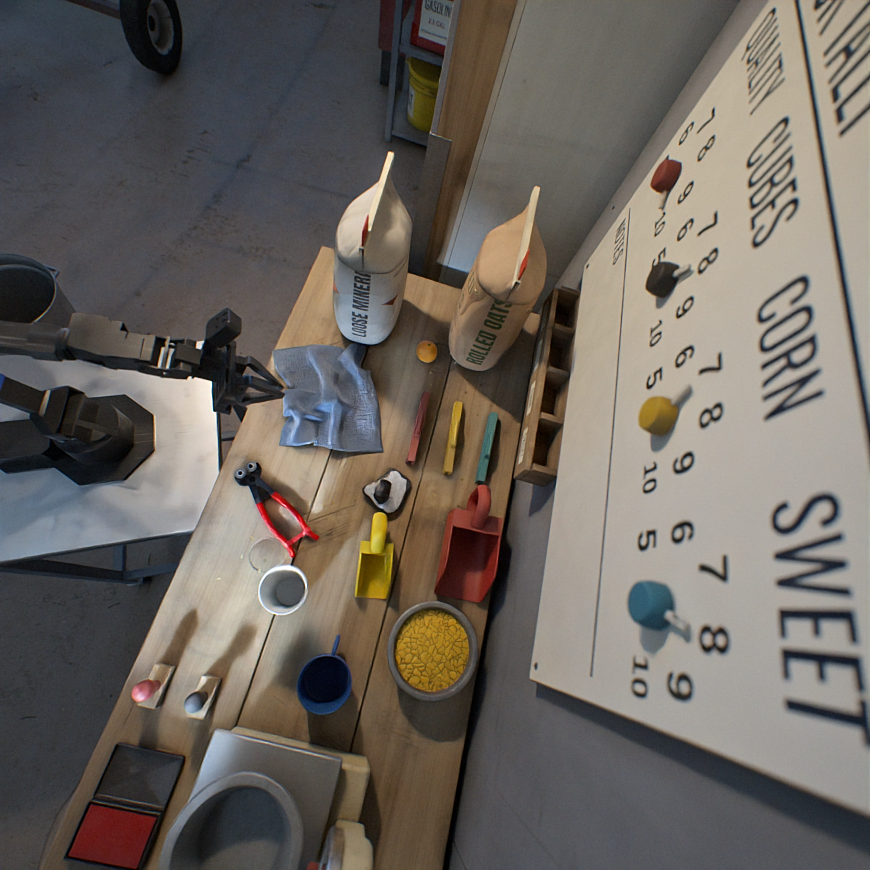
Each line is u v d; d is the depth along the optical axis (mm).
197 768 721
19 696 1407
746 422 362
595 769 451
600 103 779
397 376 1044
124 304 1943
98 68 2401
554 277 1163
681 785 346
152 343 652
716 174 516
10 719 1384
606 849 405
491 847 623
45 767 1359
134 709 733
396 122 2563
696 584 365
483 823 670
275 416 956
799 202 375
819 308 325
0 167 2074
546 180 929
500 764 670
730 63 562
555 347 942
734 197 468
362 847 519
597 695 453
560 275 1152
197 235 2138
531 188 953
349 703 792
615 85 750
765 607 299
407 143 2631
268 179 2342
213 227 2171
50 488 922
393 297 898
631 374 582
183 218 2158
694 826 325
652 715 371
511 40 728
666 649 377
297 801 650
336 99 2657
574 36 704
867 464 262
